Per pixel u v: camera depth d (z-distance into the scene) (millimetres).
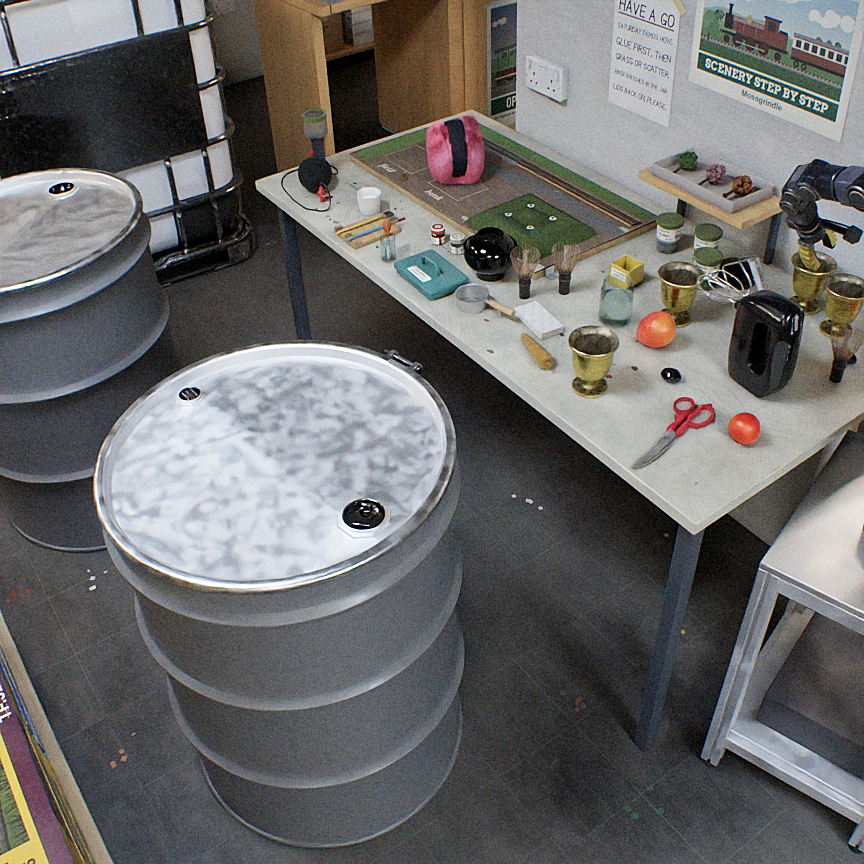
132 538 1507
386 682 1626
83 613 2460
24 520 2611
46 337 2182
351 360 1839
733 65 1994
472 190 2397
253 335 3394
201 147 3397
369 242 2257
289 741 1681
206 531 1513
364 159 2563
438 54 3878
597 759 2087
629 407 1765
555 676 2261
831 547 1639
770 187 2019
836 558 1619
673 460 1652
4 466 2458
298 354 1859
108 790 2068
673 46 2112
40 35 2929
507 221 2202
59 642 2389
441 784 2048
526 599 2443
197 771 2101
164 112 3251
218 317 3493
